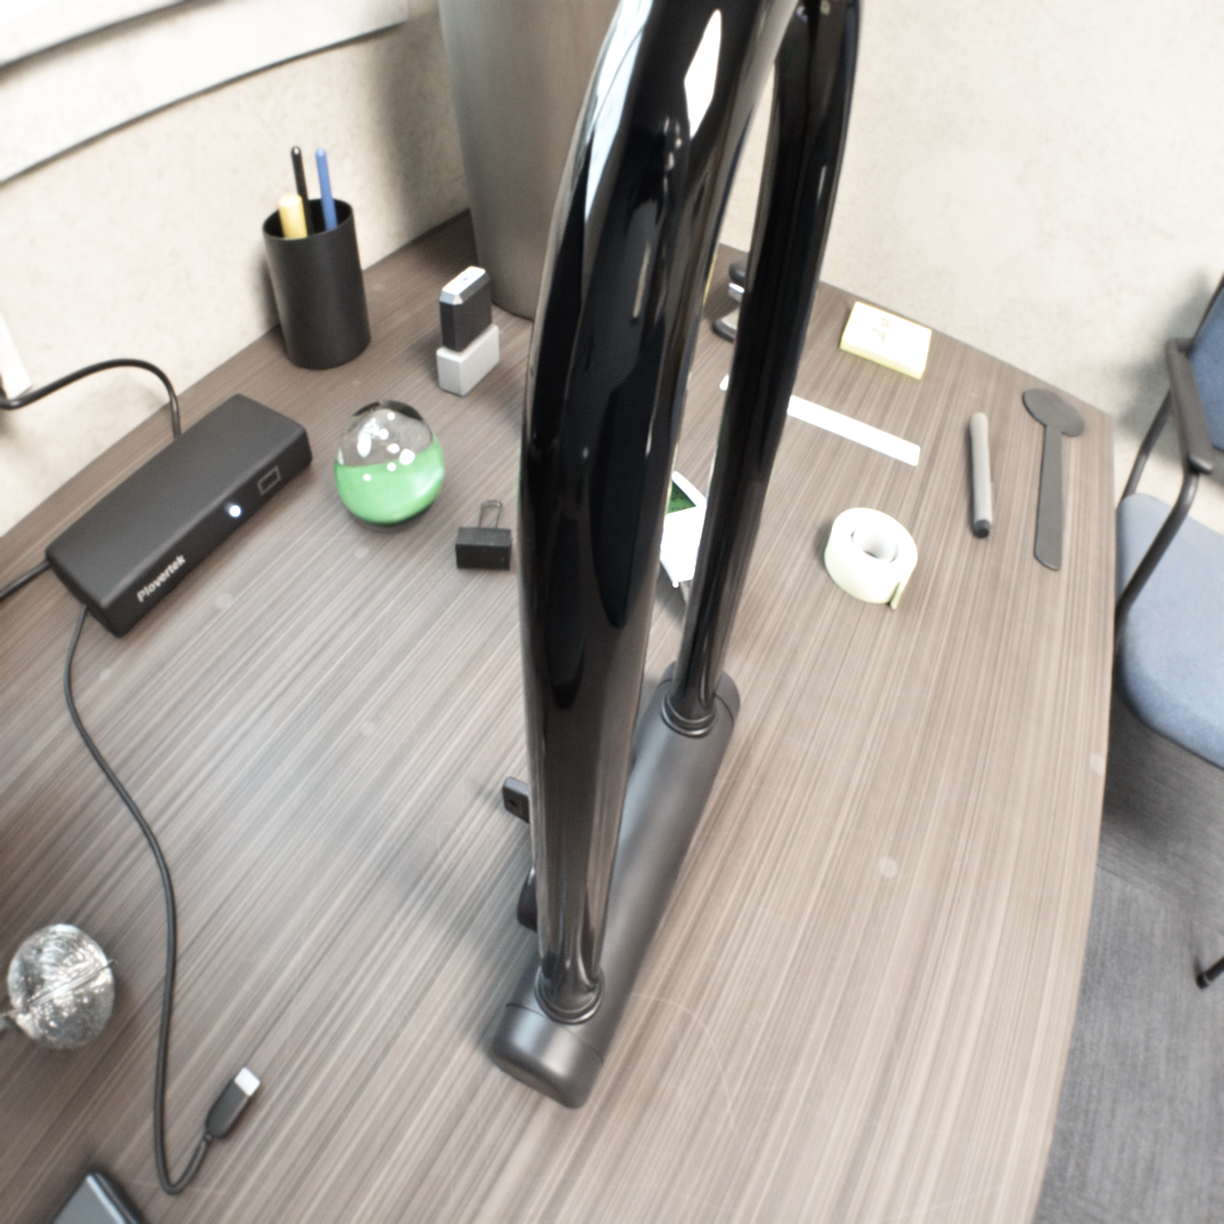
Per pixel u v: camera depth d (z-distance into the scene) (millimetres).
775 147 153
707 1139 254
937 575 446
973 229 1047
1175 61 739
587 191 69
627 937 263
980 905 316
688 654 283
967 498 496
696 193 68
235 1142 236
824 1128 257
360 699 362
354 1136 244
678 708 308
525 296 573
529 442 83
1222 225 821
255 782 329
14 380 381
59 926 243
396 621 394
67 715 339
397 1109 252
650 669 387
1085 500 511
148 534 380
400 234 665
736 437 211
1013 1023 283
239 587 400
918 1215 236
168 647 371
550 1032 237
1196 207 831
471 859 317
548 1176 243
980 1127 256
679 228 69
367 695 364
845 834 336
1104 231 931
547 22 401
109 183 390
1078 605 441
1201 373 888
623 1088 264
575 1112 258
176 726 342
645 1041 276
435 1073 262
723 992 289
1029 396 589
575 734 113
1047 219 972
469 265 650
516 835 326
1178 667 787
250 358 543
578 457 80
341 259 487
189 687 357
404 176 634
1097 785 359
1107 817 1170
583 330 73
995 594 440
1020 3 811
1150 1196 790
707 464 492
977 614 428
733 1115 260
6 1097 227
